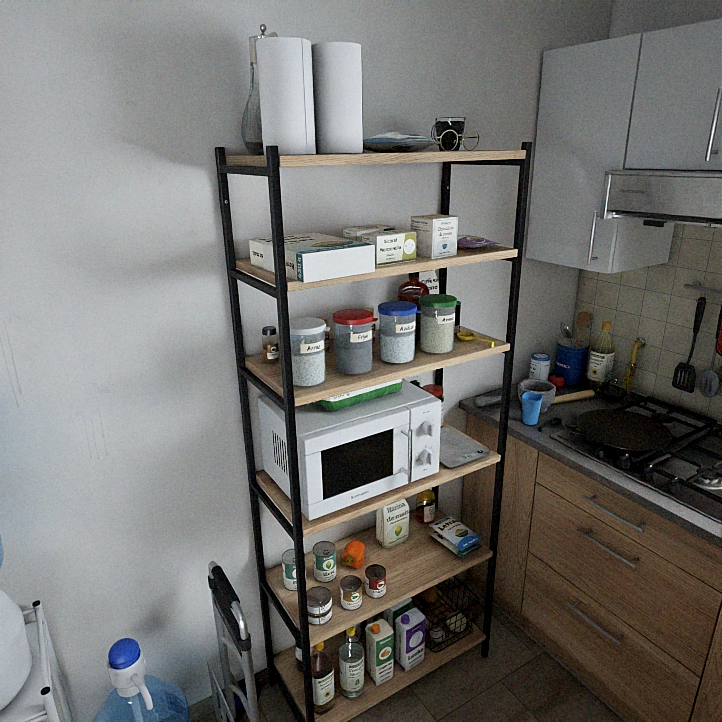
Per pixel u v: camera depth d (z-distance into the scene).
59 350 1.349
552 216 1.939
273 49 1.143
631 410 2.014
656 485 1.571
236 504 1.745
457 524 1.982
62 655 1.587
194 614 1.784
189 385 1.549
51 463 1.417
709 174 1.403
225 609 1.588
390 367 1.509
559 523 1.871
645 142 1.614
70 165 1.250
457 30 1.662
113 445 1.487
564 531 1.859
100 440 1.465
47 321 1.317
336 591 1.781
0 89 1.147
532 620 2.086
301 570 1.504
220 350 1.566
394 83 1.605
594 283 2.230
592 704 1.943
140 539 1.608
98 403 1.434
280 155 1.212
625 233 1.788
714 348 1.837
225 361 1.584
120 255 1.358
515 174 1.948
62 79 1.196
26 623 1.505
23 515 1.418
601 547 1.684
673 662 1.601
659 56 1.534
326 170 1.574
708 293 1.867
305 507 1.485
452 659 2.123
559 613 1.956
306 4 1.414
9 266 1.245
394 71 1.594
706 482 1.571
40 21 1.148
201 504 1.679
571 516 1.819
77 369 1.384
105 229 1.325
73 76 1.205
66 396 1.389
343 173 1.604
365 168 1.637
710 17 1.709
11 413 1.335
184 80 1.320
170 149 1.347
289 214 1.555
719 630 1.462
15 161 1.195
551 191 1.922
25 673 1.290
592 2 1.902
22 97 1.170
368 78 1.559
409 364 1.527
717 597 1.449
